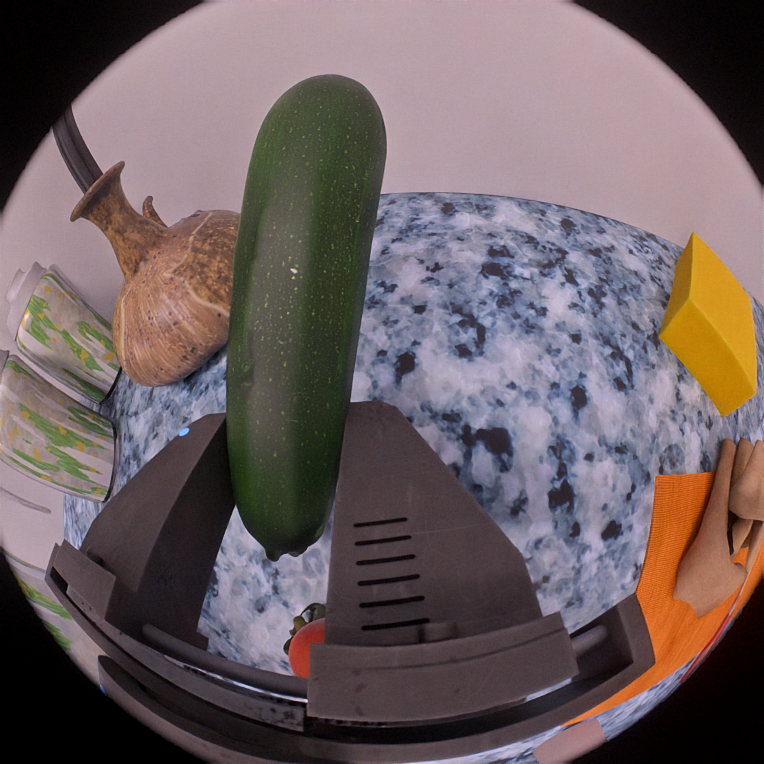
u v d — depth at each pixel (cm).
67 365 17.8
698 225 14.0
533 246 21.6
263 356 6.6
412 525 5.1
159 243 16.6
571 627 9.9
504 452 15.7
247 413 6.7
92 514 19.4
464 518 5.1
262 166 6.2
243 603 14.1
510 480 15.0
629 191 17.4
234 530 16.5
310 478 7.5
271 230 6.2
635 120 9.1
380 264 23.6
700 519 9.1
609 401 15.3
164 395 23.1
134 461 20.8
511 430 16.1
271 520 7.4
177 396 22.6
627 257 19.5
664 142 8.7
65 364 17.4
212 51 7.7
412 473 6.3
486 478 15.3
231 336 6.9
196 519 6.2
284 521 7.4
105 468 18.8
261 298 6.4
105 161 16.8
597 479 13.6
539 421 15.9
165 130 17.1
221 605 14.1
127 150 17.3
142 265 16.0
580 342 17.3
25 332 9.7
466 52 10.6
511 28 6.0
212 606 14.0
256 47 9.5
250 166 6.6
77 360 19.1
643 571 9.6
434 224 24.8
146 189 26.4
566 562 12.1
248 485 7.0
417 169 24.9
